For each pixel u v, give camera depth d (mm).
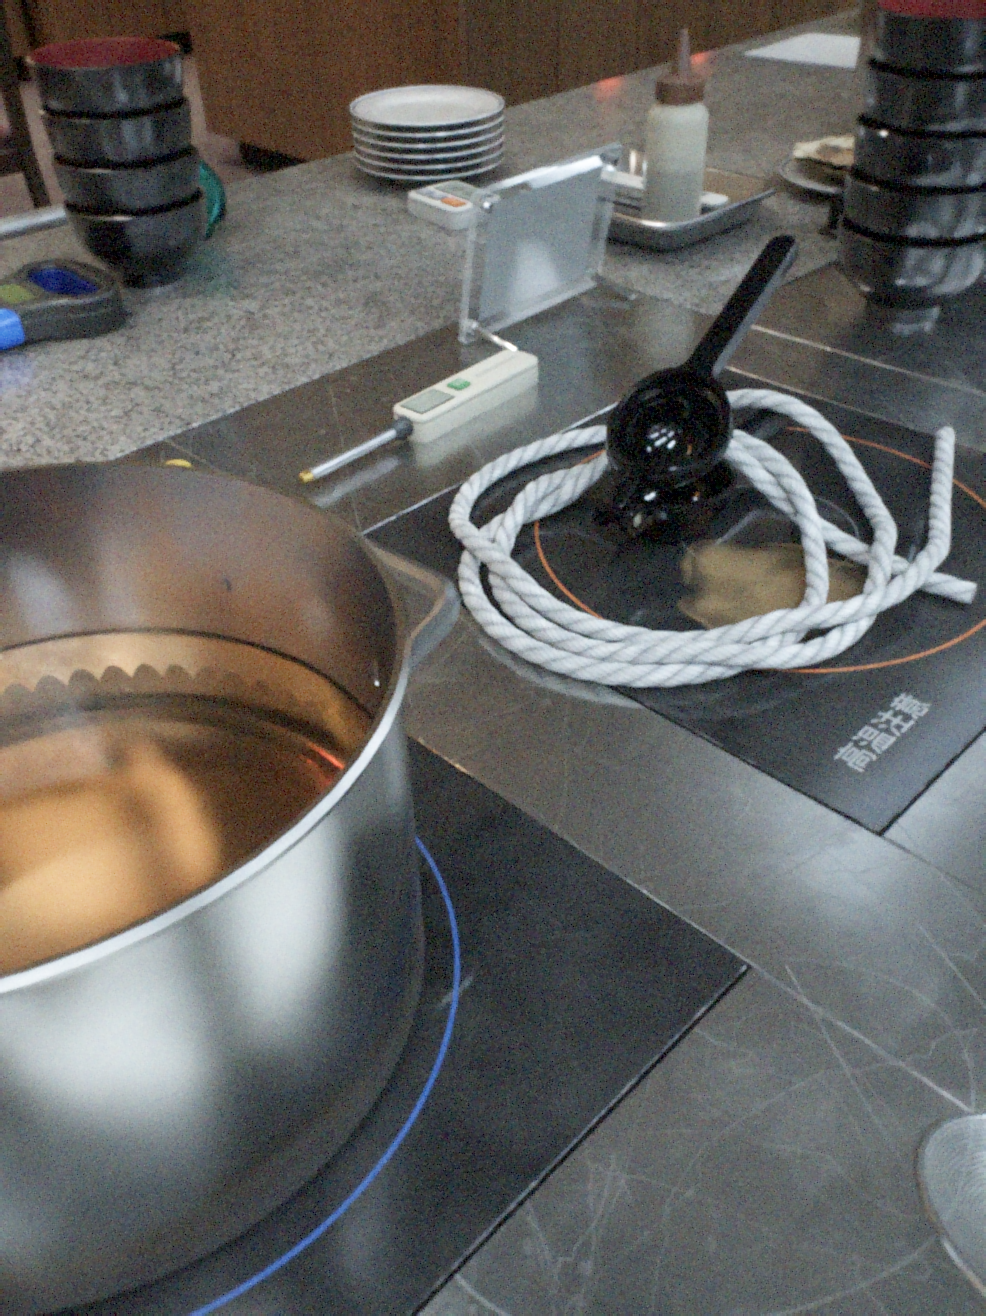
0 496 444
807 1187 369
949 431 743
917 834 486
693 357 635
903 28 784
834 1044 409
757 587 628
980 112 793
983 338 883
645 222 1020
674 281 995
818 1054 406
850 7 4368
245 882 280
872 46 823
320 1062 346
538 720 548
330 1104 361
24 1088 281
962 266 857
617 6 3519
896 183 835
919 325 906
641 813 499
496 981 432
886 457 741
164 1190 325
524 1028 416
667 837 488
